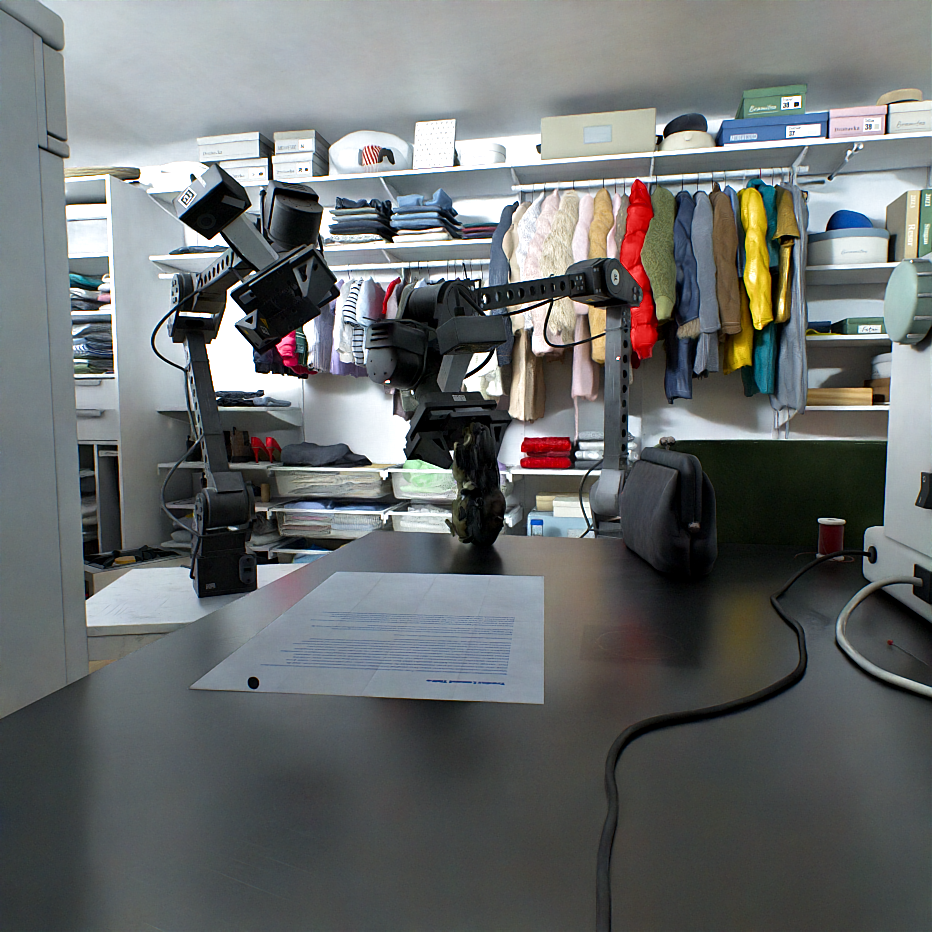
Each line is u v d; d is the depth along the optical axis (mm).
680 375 2972
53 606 573
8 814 284
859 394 2939
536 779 310
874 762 324
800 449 945
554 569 714
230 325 3917
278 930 220
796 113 2888
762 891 238
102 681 422
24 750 337
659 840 266
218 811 286
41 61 553
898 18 2453
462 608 574
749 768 319
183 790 301
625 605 583
